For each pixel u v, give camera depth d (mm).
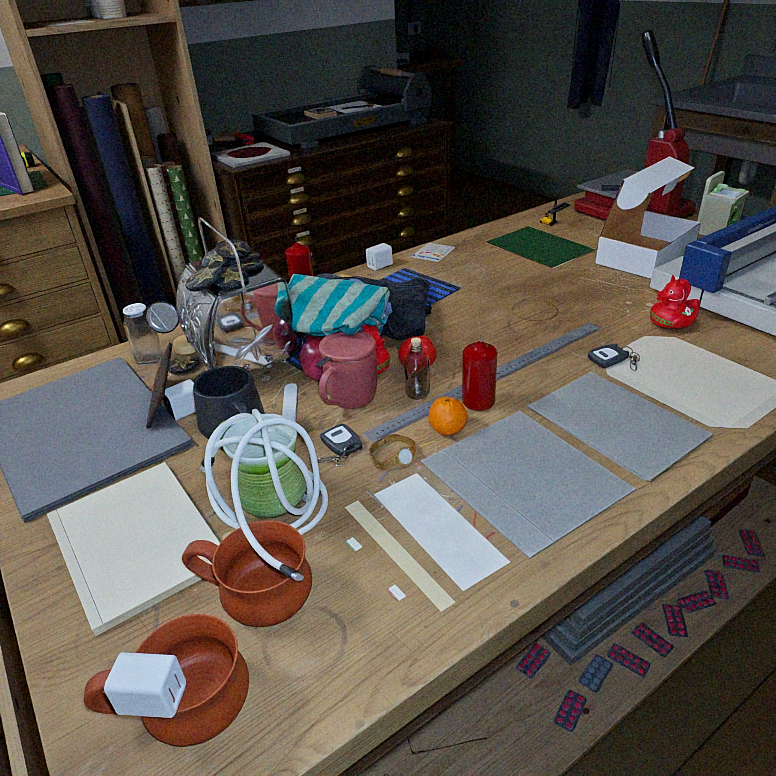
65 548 782
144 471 894
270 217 2731
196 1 2724
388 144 2910
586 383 1026
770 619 1645
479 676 812
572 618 1330
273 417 814
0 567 780
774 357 1068
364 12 3190
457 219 4158
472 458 894
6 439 972
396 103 2992
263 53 2996
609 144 3881
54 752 591
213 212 2810
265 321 1040
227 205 2738
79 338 2209
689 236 1393
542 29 3975
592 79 3812
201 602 721
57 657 672
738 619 1649
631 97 3650
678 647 1365
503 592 711
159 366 1088
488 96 4551
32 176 2173
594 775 1361
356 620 691
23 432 984
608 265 1386
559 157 4230
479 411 988
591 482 843
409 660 649
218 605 716
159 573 743
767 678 1516
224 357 1030
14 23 2109
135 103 2567
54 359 2192
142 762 579
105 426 986
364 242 3075
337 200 2885
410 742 1231
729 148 2704
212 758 579
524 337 1165
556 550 755
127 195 2545
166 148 2713
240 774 567
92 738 600
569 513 799
